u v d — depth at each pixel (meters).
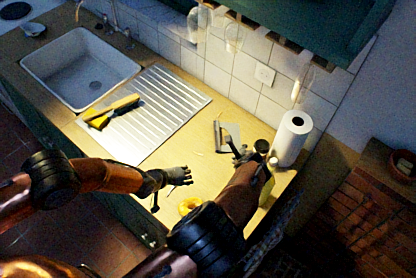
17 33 1.671
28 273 0.672
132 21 1.593
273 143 1.253
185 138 1.334
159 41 1.548
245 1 0.737
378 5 0.628
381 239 1.331
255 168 0.649
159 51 1.604
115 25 1.594
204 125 1.379
